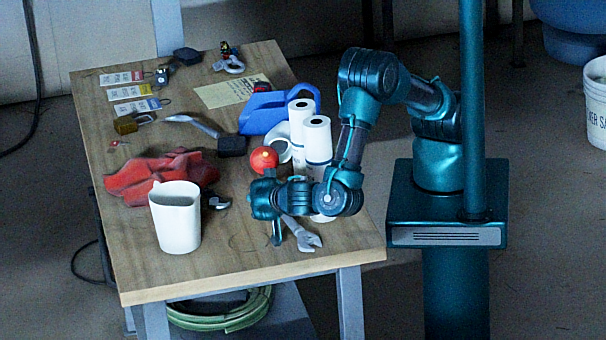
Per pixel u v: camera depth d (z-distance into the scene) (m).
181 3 6.185
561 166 5.473
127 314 4.729
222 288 3.443
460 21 3.422
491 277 4.888
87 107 4.213
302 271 3.468
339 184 3.280
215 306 4.466
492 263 4.958
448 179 3.751
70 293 4.986
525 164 5.504
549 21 6.100
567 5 5.999
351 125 3.299
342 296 3.584
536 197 5.298
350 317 3.617
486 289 3.944
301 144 3.595
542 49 6.327
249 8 6.259
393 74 3.330
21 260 5.186
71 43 6.163
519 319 4.676
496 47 6.376
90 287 5.009
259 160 3.761
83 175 5.675
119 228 3.636
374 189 5.429
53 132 5.998
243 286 3.524
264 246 3.519
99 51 6.205
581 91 5.971
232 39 6.306
